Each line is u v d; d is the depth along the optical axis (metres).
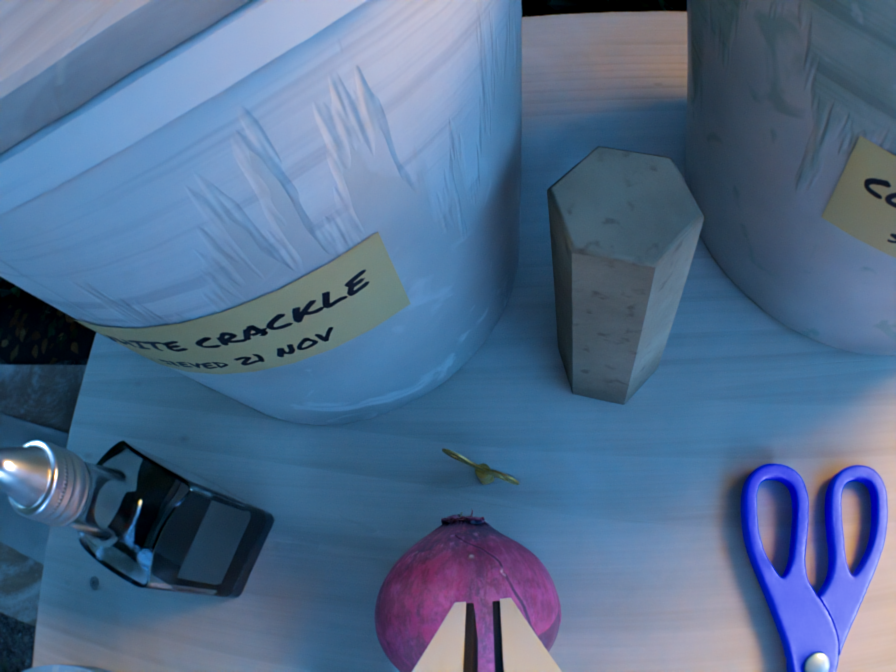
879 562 0.222
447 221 0.194
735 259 0.281
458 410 0.298
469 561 0.202
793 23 0.147
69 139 0.088
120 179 0.107
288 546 0.281
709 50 0.208
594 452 0.276
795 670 0.202
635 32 0.405
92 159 0.094
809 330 0.270
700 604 0.235
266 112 0.112
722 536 0.247
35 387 1.066
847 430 0.254
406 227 0.177
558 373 0.298
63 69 0.075
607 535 0.258
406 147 0.150
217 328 0.174
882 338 0.243
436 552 0.209
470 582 0.196
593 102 0.377
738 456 0.261
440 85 0.144
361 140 0.136
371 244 0.170
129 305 0.154
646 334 0.218
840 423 0.256
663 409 0.279
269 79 0.106
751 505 0.242
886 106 0.138
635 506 0.261
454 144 0.168
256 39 0.092
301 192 0.137
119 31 0.076
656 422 0.277
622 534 0.257
